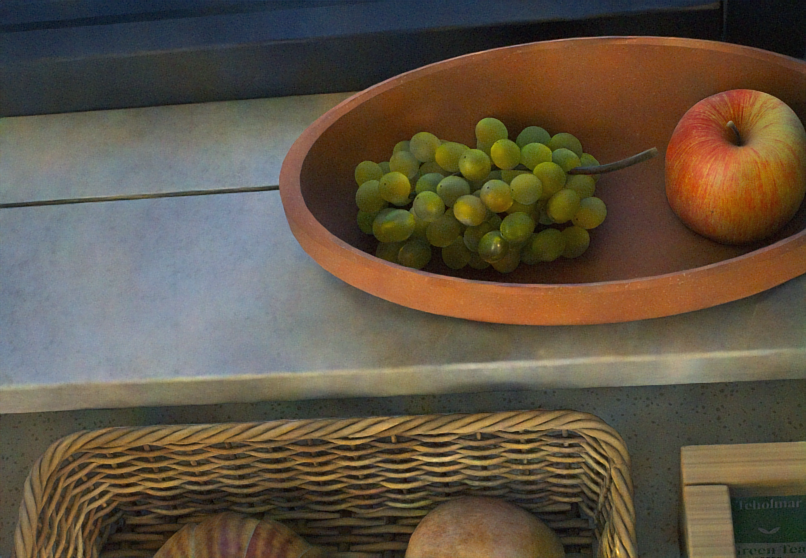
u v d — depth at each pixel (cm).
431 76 76.7
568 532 77.1
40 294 80.0
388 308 75.9
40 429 86.6
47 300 79.6
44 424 86.8
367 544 78.3
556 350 72.8
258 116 85.1
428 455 81.7
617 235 75.3
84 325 78.2
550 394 82.8
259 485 78.6
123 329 77.7
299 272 78.1
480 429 73.3
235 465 77.3
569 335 73.2
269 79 84.5
